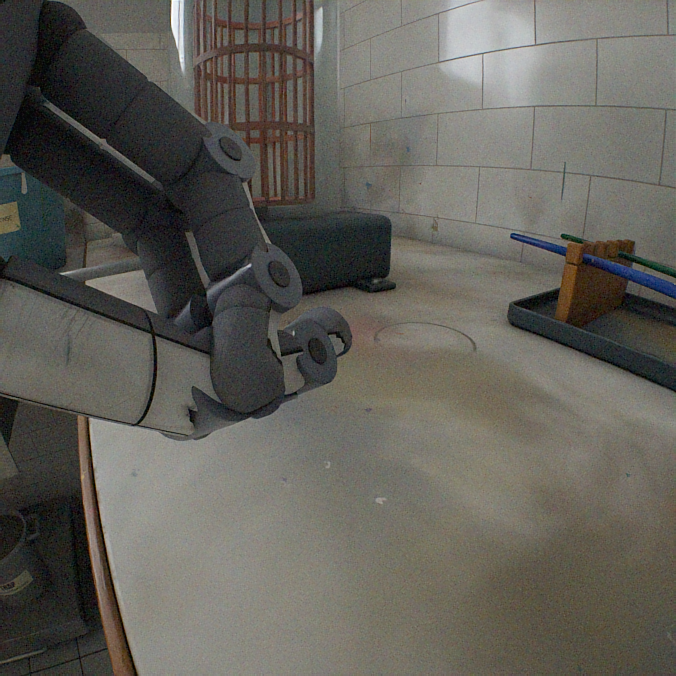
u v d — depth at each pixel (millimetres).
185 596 99
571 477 142
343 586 105
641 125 353
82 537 1016
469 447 165
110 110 63
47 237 551
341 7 719
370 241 397
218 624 92
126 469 150
